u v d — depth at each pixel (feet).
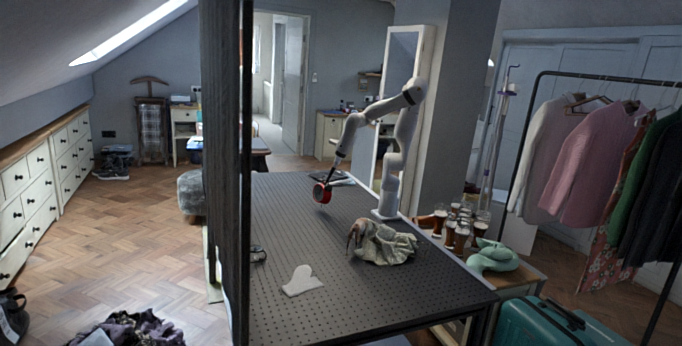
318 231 5.614
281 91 25.673
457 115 8.679
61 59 6.561
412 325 4.046
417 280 4.599
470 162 15.549
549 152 6.562
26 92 7.793
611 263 5.917
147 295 7.618
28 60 4.927
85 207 11.135
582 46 10.823
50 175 9.794
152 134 14.891
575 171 5.649
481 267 6.027
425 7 8.524
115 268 8.393
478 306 4.296
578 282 9.541
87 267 8.337
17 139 8.013
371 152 12.505
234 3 2.469
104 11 4.996
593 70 10.578
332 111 17.973
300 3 16.307
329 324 3.722
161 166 15.235
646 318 8.347
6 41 3.514
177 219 10.917
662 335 7.835
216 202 4.722
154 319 6.816
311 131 18.375
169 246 9.472
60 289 7.560
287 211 6.202
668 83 5.234
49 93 9.933
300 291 4.151
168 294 7.704
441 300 4.256
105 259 8.689
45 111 9.615
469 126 8.914
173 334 6.427
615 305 8.719
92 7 4.364
